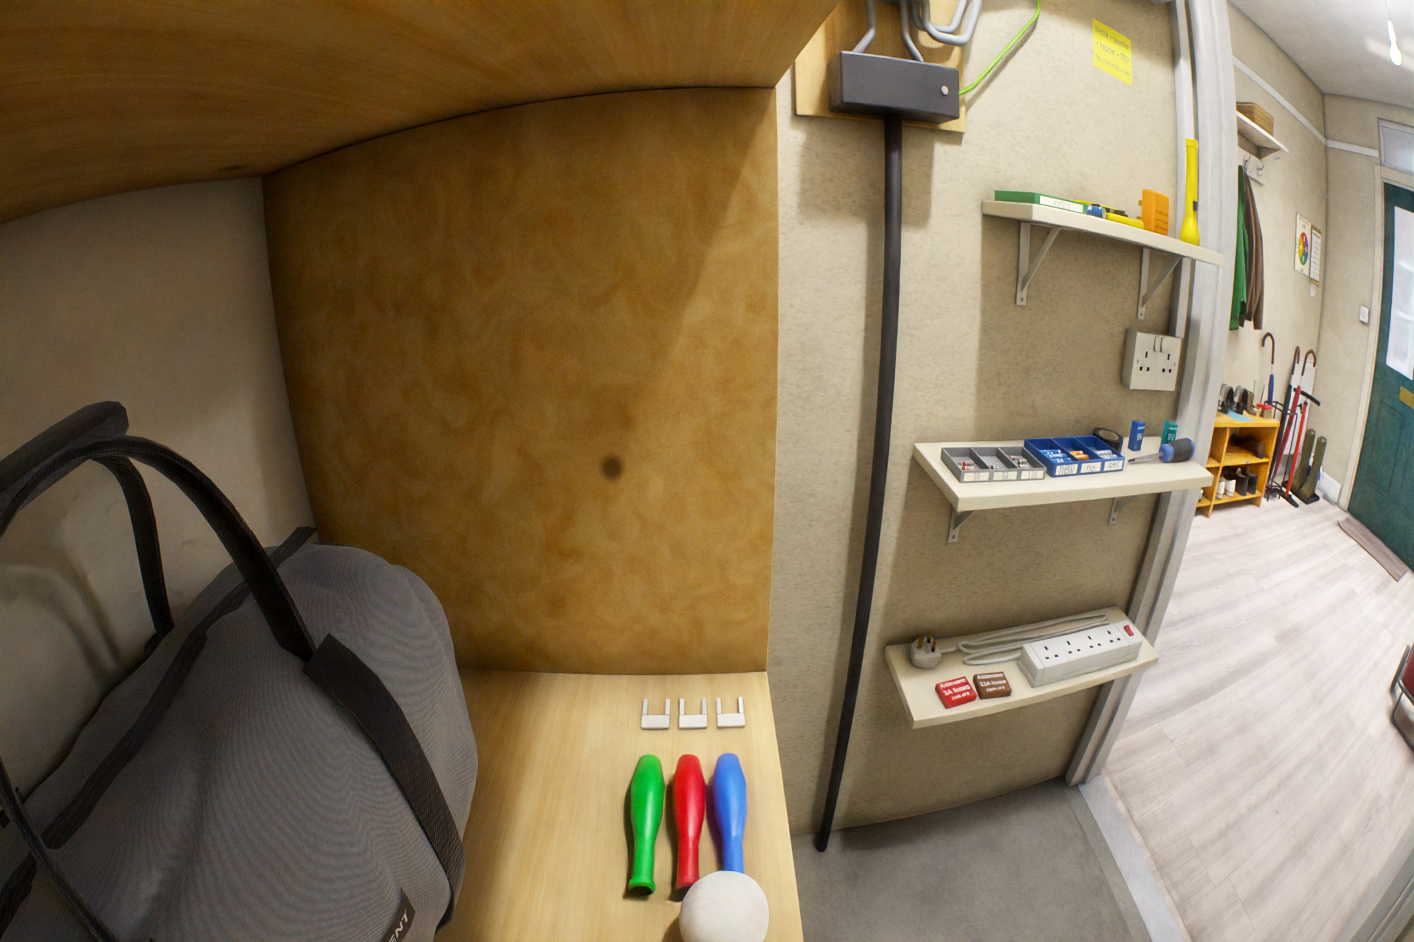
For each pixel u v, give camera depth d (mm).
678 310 359
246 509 329
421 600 262
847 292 737
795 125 668
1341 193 1363
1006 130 648
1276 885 483
